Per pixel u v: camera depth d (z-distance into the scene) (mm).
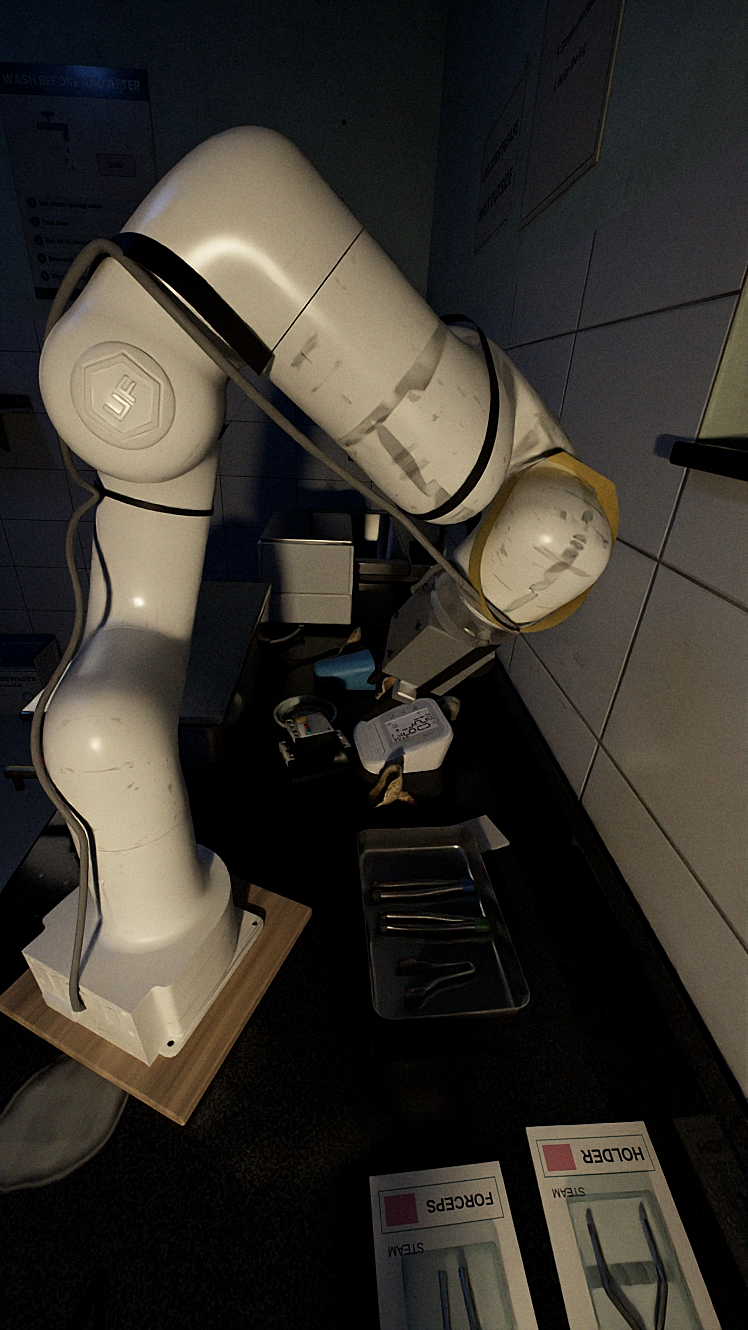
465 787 684
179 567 385
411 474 263
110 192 1582
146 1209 311
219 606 756
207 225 195
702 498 395
